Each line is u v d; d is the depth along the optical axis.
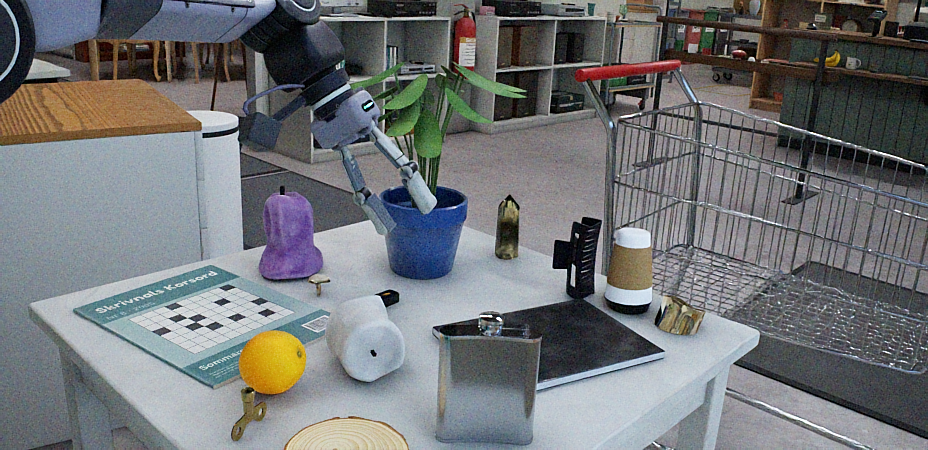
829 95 5.735
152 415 0.747
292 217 1.067
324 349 0.900
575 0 6.907
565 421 0.785
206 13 0.542
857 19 7.397
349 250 1.214
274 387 0.773
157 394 0.784
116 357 0.849
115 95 2.154
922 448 2.091
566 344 0.927
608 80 6.758
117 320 0.926
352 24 5.020
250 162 4.613
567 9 6.239
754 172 5.171
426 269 1.109
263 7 0.592
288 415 0.764
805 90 5.851
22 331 1.767
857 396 2.342
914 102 5.337
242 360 0.776
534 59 6.097
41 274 1.756
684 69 11.156
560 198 4.275
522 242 3.543
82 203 1.764
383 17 4.805
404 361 0.885
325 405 0.786
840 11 7.492
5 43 0.402
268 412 0.767
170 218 1.890
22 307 1.752
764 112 7.746
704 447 1.041
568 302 1.046
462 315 1.012
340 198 4.015
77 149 1.725
